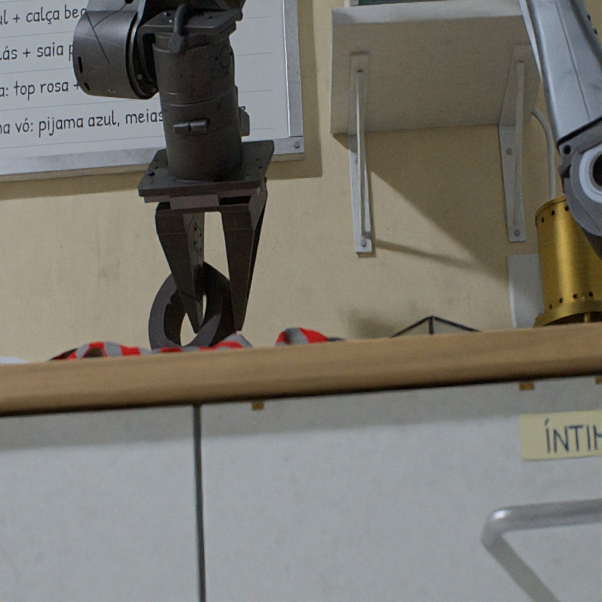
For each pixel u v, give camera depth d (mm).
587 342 837
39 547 814
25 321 1354
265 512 820
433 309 1357
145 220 1383
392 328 1351
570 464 828
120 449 831
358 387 846
